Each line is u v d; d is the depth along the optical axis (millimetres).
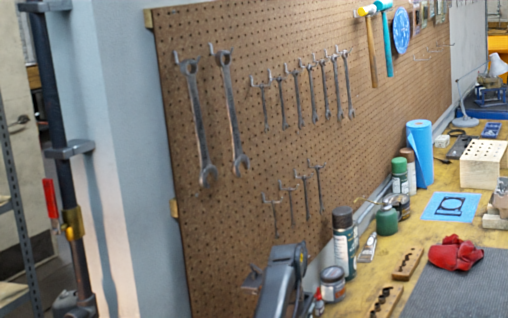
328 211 1684
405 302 1570
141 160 990
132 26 966
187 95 1074
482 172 2319
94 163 945
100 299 1002
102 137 931
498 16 7461
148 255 1009
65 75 922
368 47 1875
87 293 940
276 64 1386
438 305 1547
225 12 1185
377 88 2079
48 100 871
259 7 1309
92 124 930
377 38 2068
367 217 2051
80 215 920
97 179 951
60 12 900
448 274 1699
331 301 1568
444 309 1531
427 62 2745
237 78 1229
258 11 1305
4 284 2333
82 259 929
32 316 2912
